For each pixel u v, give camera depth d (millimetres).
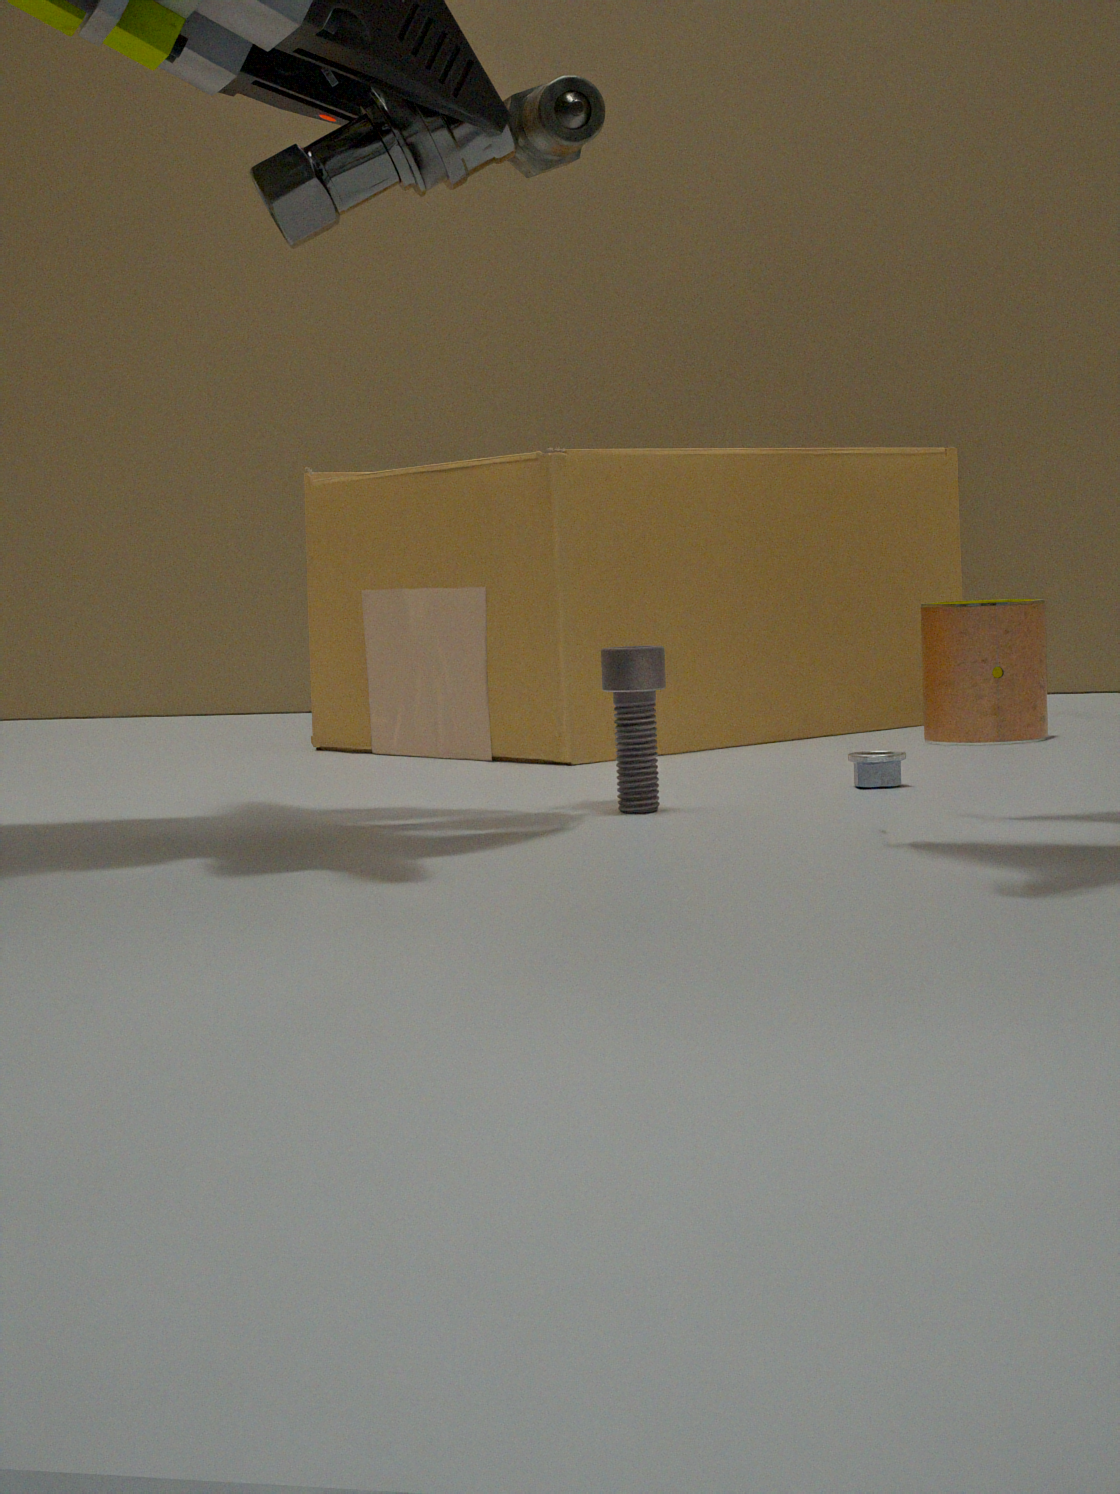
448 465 876
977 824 620
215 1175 292
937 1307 231
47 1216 277
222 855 620
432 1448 199
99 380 1223
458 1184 283
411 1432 203
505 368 1171
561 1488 190
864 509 933
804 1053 349
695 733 880
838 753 849
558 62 1152
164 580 1224
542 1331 228
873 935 451
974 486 1121
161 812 738
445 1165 292
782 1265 246
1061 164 1100
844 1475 190
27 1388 218
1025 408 1113
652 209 1147
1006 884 511
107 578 1231
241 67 645
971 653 853
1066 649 1117
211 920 505
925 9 1109
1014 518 1118
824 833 614
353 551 926
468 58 602
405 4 582
